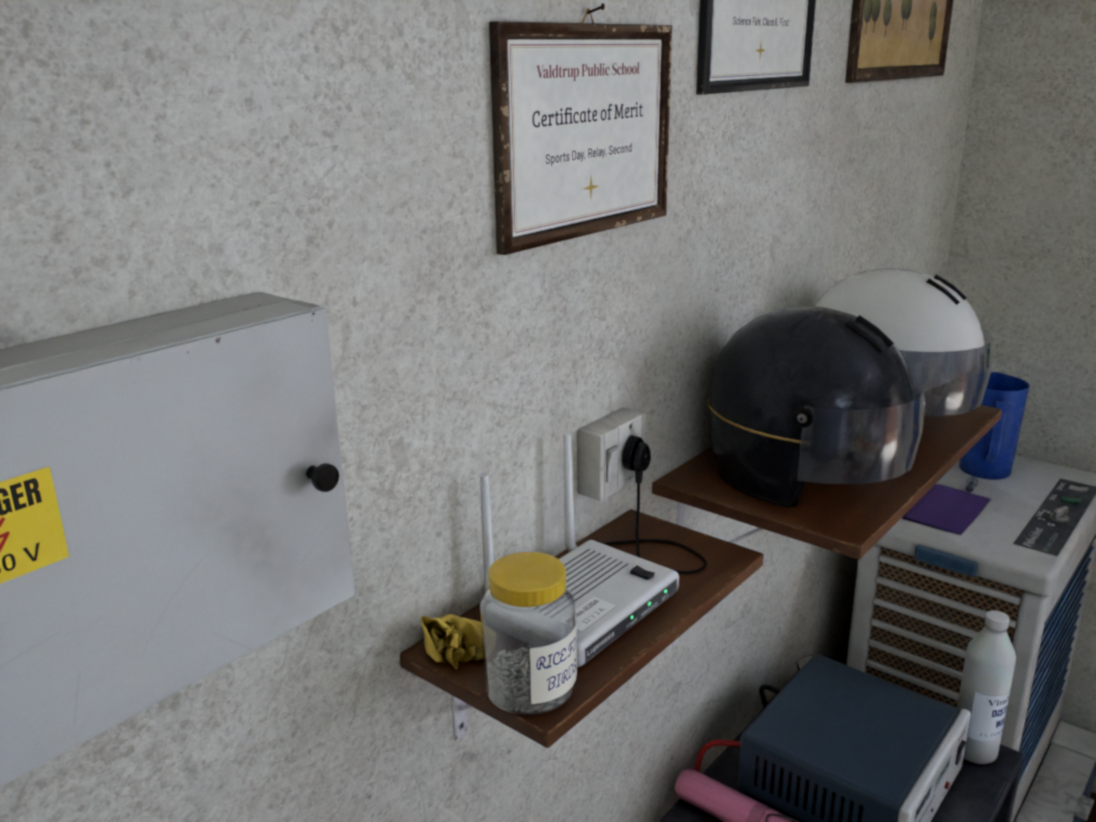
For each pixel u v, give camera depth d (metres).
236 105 0.703
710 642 1.574
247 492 0.682
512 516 1.075
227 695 0.814
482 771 1.137
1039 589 1.631
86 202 0.634
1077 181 1.931
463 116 0.884
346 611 0.903
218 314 0.684
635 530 1.179
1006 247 2.052
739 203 1.331
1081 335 2.007
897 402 1.166
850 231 1.663
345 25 0.762
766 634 1.762
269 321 0.670
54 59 0.599
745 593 1.644
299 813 0.912
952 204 2.076
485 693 0.910
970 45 1.945
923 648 1.822
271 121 0.729
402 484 0.926
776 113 1.359
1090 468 2.070
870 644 1.884
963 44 1.911
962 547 1.715
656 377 1.256
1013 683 1.713
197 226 0.699
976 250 2.094
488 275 0.958
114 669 0.629
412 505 0.943
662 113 1.117
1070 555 1.709
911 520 1.816
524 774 1.212
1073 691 2.233
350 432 0.859
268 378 0.675
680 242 1.231
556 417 1.100
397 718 0.995
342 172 0.791
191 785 0.805
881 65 1.595
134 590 0.628
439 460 0.960
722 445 1.271
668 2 1.097
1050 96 1.919
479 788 1.140
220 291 0.726
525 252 0.995
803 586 1.861
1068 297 2.002
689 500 1.272
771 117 1.350
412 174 0.851
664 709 1.492
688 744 1.593
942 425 1.486
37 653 0.585
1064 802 1.973
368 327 0.849
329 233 0.794
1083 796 1.989
